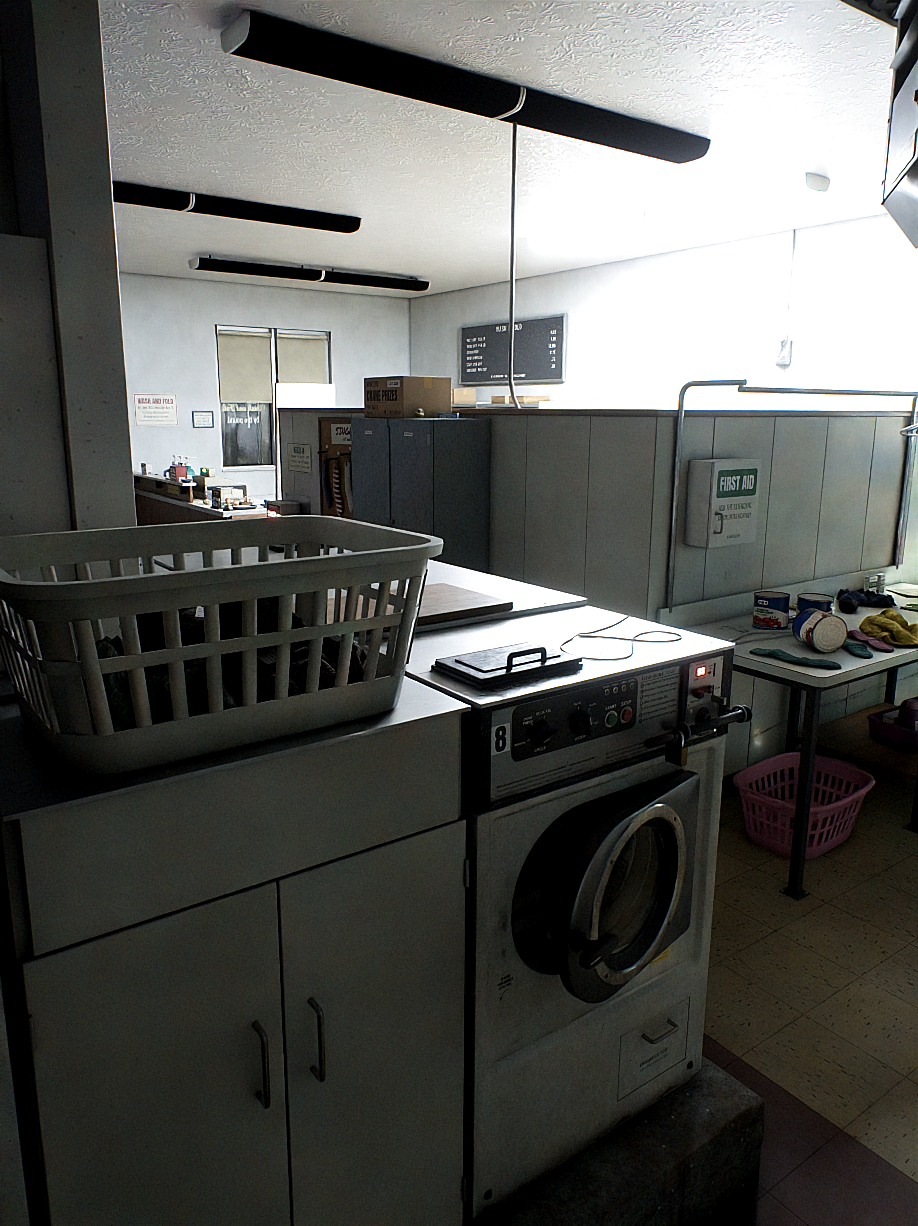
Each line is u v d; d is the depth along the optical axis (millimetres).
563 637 1848
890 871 3403
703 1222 1899
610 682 1615
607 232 6275
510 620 1994
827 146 4482
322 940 1335
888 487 4429
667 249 7380
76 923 1109
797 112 3974
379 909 1389
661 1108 1934
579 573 3806
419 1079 1506
